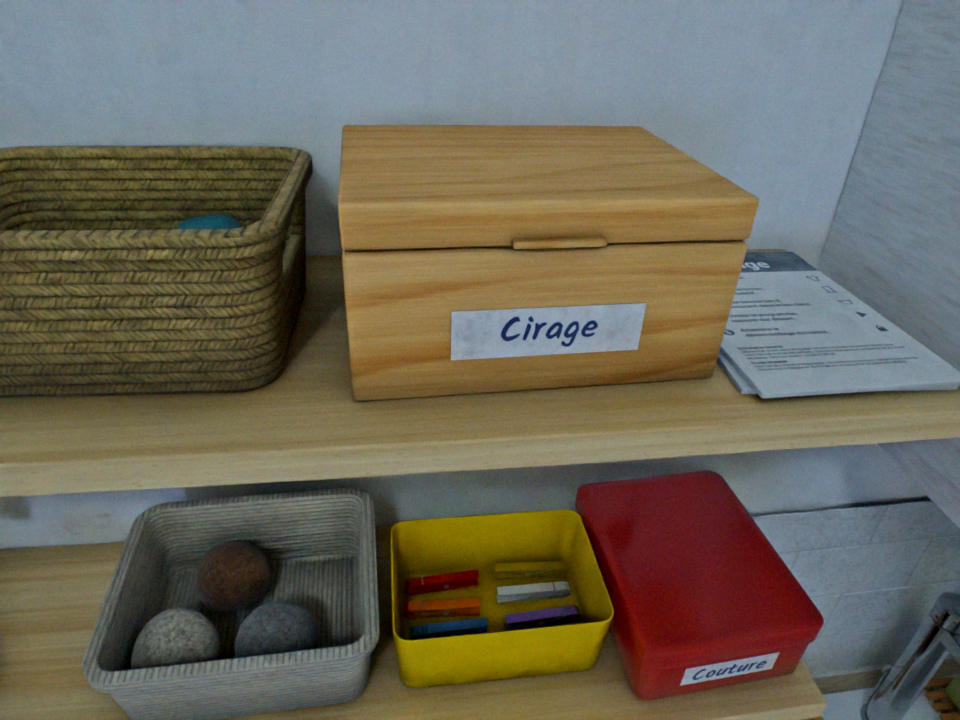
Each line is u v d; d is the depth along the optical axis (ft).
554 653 1.781
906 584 2.955
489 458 1.136
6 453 1.029
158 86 1.492
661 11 1.555
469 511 2.355
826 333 1.441
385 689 1.794
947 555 2.878
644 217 1.090
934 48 1.521
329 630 1.917
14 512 2.082
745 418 1.194
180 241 0.991
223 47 1.469
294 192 1.196
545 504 2.390
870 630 3.127
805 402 1.246
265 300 1.115
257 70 1.504
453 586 2.070
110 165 1.410
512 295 1.126
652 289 1.168
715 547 1.975
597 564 1.896
